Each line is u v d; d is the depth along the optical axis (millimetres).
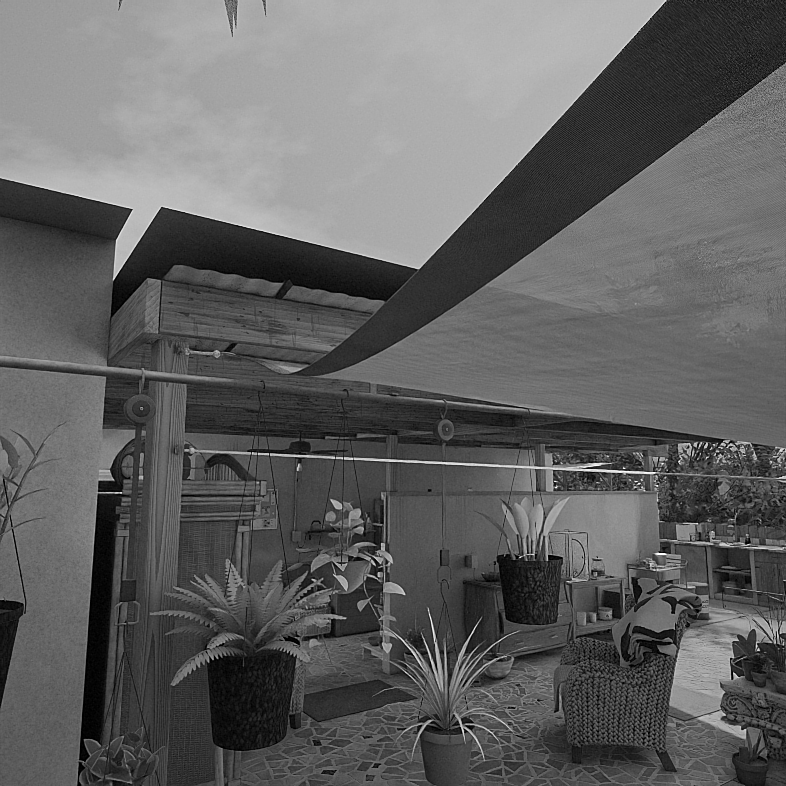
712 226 270
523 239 324
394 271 2053
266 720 1471
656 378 571
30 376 1987
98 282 2136
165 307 1675
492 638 6270
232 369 2754
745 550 10368
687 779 3898
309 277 2118
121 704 2016
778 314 349
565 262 337
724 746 4399
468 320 471
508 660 6104
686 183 247
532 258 342
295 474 8272
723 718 4931
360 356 699
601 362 528
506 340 504
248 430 6505
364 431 6298
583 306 391
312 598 1620
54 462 1995
